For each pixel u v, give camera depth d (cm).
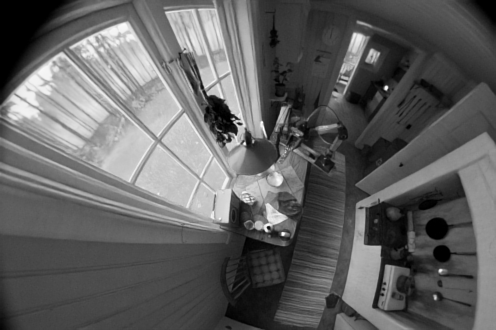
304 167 105.5
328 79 106.8
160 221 30.5
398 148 101.3
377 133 152.8
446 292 37.8
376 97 178.5
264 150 49.9
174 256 40.7
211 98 38.1
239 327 116.6
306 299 137.7
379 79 170.5
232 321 124.2
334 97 270.4
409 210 101.3
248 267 107.5
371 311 79.1
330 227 162.9
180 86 26.8
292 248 158.4
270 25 35.8
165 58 15.7
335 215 167.3
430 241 68.9
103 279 13.1
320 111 163.1
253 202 88.2
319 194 177.2
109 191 17.2
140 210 25.3
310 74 109.4
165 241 33.7
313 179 184.6
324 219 166.5
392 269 78.0
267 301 139.9
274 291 143.5
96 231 11.9
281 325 128.8
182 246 45.3
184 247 46.8
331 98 267.4
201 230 57.1
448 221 52.2
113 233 15.8
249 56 42.1
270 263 108.2
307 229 163.8
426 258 68.9
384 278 82.8
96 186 13.6
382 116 120.0
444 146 43.6
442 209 59.9
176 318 41.5
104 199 14.8
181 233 42.2
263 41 41.3
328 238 158.9
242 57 42.9
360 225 148.2
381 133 148.3
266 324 130.0
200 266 63.6
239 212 96.2
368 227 130.3
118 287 16.8
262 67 57.6
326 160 93.9
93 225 11.2
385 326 56.8
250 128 103.2
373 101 193.1
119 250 18.1
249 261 108.6
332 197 175.1
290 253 156.7
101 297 11.6
